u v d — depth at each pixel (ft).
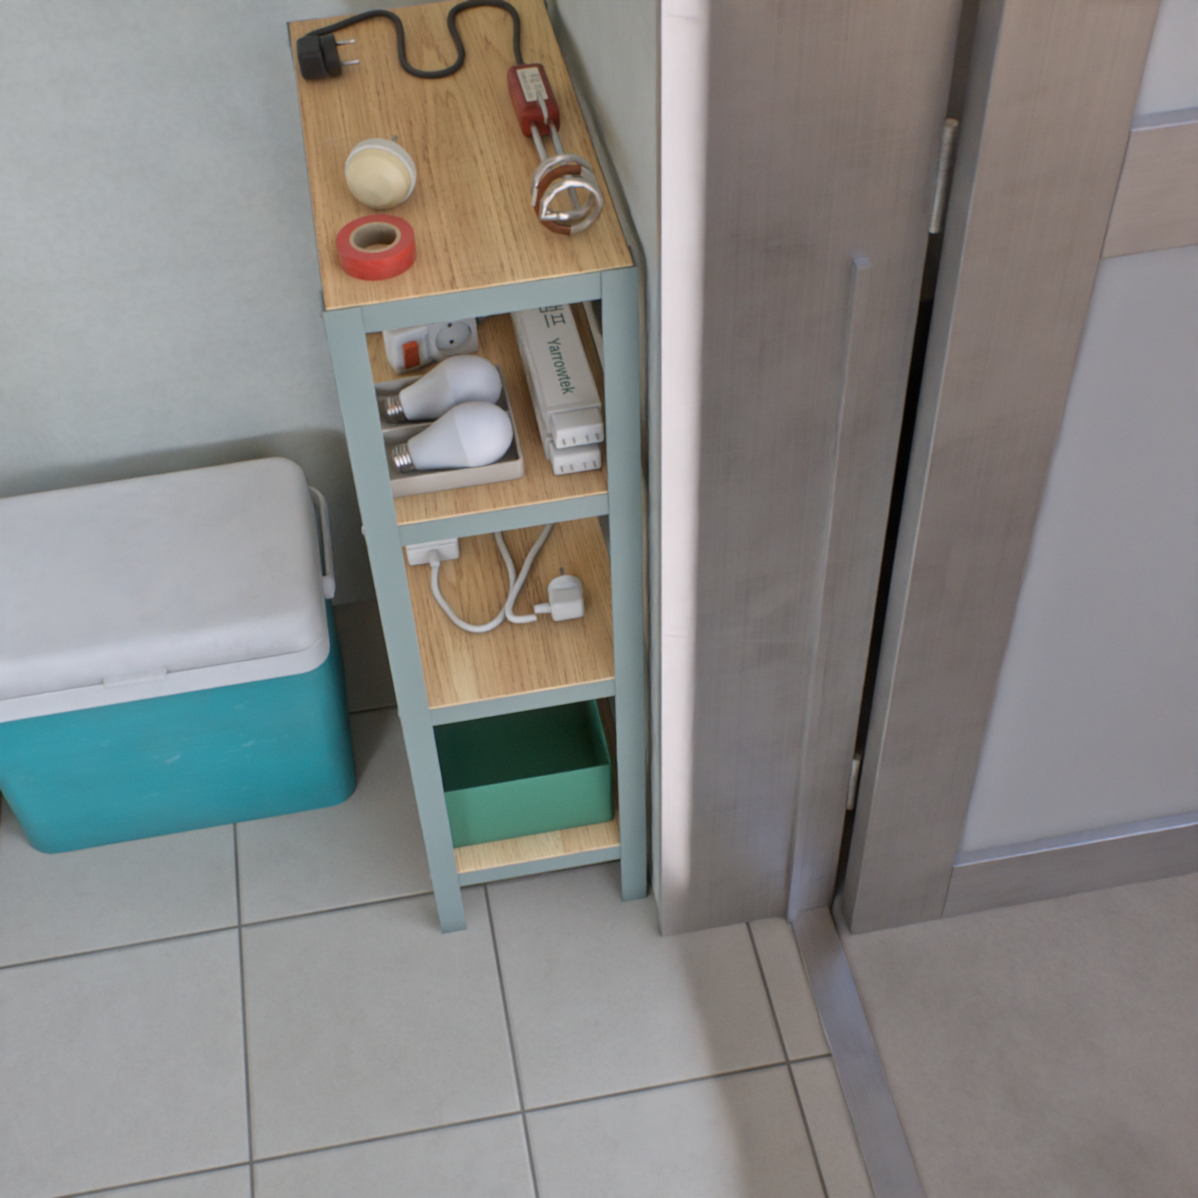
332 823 6.762
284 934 6.421
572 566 5.765
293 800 6.727
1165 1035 5.962
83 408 6.499
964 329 4.095
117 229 5.935
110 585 6.088
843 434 4.450
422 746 5.499
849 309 4.162
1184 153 3.816
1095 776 5.838
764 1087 5.902
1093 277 4.044
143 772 6.417
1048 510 4.739
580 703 6.599
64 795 6.439
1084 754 5.720
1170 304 4.229
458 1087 5.959
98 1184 5.780
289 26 5.111
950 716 5.315
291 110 5.709
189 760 6.411
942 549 4.699
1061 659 5.285
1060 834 6.092
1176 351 4.357
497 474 4.799
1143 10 3.514
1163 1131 5.723
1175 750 5.803
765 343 4.216
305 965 6.325
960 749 5.465
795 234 3.978
